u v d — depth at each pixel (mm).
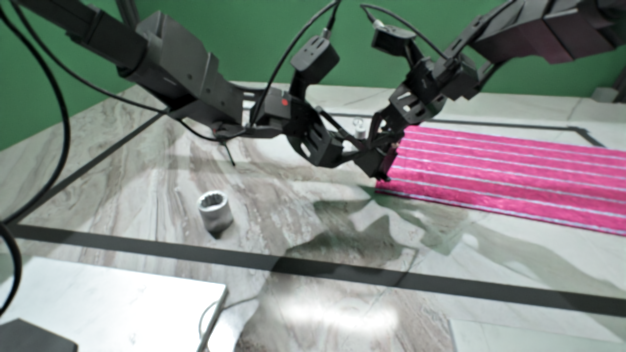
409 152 606
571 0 216
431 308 330
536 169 552
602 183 515
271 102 312
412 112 345
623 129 697
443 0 778
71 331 300
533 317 321
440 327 312
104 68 862
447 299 339
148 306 322
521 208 462
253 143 650
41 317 312
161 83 244
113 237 421
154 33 231
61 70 737
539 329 310
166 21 238
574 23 219
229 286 354
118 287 341
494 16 260
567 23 222
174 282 347
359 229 431
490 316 322
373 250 399
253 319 321
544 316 322
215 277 365
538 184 513
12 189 516
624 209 459
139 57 211
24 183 530
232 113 294
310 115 351
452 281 358
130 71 219
